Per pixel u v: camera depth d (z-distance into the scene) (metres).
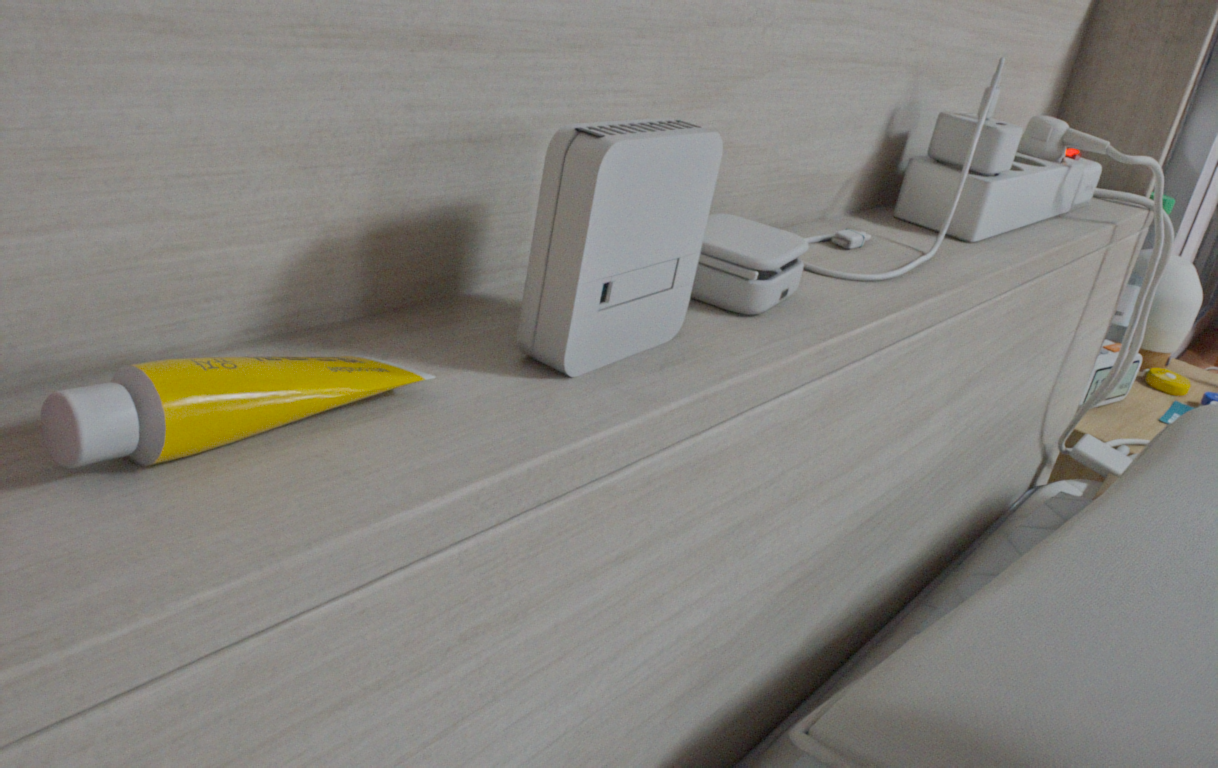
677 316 0.404
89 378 0.297
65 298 0.284
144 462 0.258
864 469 0.547
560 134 0.332
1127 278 0.947
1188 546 0.507
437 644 0.298
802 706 0.629
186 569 0.228
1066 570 0.502
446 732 0.321
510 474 0.294
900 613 0.739
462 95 0.370
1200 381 1.274
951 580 0.766
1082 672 0.424
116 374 0.259
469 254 0.405
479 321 0.390
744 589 0.477
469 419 0.317
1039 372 0.800
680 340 0.409
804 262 0.532
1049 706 0.414
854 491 0.548
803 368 0.428
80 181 0.274
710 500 0.407
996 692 0.425
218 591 0.224
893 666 0.462
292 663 0.252
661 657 0.432
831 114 0.597
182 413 0.255
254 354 0.330
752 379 0.394
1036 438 0.900
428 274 0.392
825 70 0.571
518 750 0.364
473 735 0.335
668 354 0.394
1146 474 0.626
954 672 0.443
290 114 0.317
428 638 0.293
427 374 0.323
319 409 0.290
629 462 0.344
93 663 0.205
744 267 0.439
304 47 0.312
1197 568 0.485
